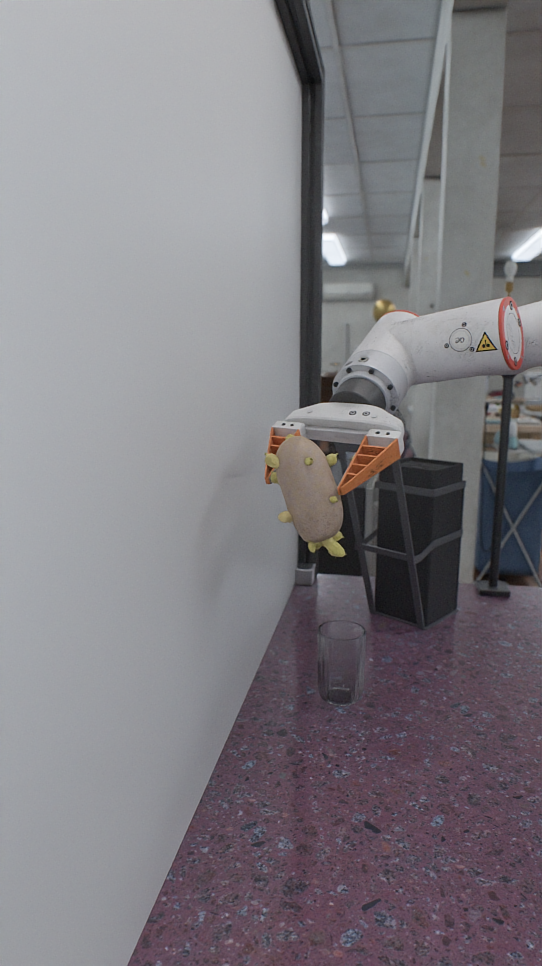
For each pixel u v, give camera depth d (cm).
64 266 34.5
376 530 113.5
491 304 65.5
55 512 34.6
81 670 38.3
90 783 40.0
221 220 65.3
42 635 33.7
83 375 37.2
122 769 45.0
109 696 42.5
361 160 616.5
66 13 33.3
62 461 35.2
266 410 93.3
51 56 32.1
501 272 1228.0
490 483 348.7
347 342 1005.5
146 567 48.3
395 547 110.5
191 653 60.7
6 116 28.7
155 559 50.2
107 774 42.5
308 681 90.6
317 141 116.6
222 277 66.6
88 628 39.1
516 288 1230.1
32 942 33.5
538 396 1135.4
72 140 34.7
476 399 302.0
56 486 34.6
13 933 31.6
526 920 50.8
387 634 106.3
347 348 1010.5
